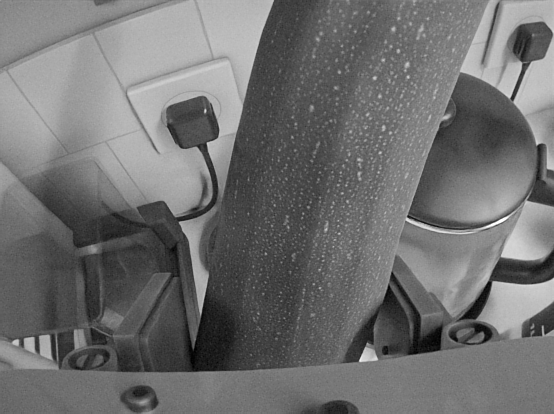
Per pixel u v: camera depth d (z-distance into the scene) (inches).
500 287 16.17
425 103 2.66
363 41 2.35
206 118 13.32
